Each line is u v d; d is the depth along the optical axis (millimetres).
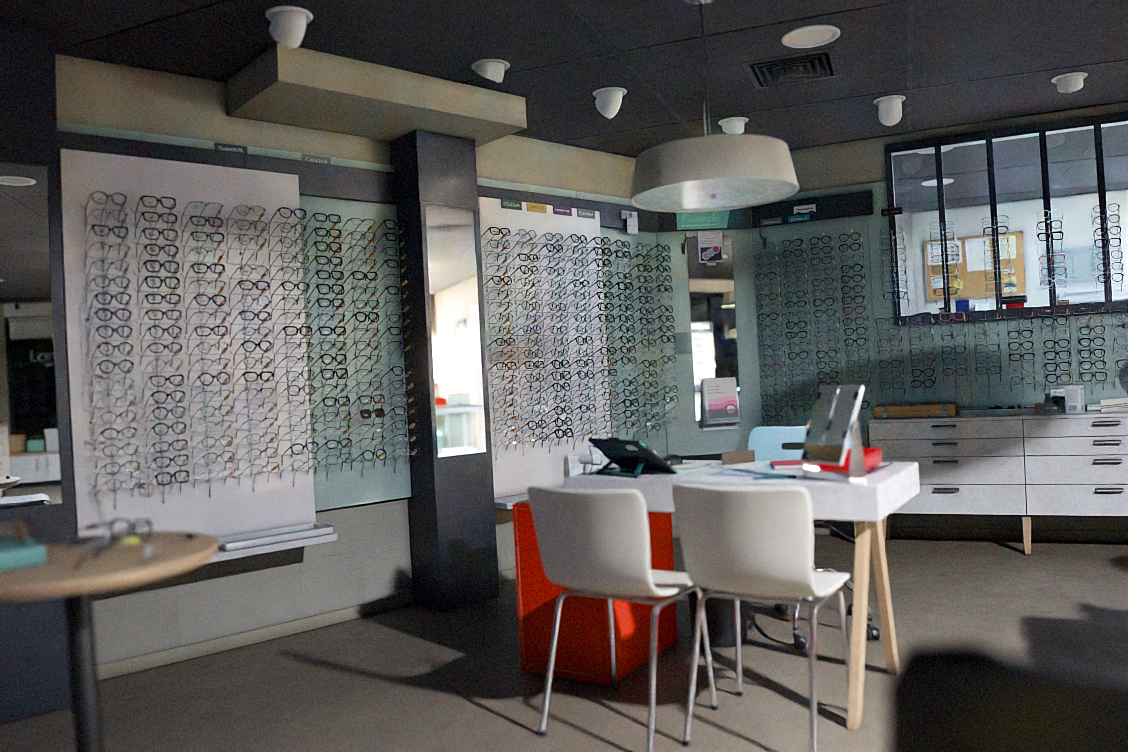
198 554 1913
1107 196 7485
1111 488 4414
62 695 3038
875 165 5352
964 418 4733
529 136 4960
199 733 2787
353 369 4126
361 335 4161
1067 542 4871
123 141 3418
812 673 2388
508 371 4697
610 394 5035
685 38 3588
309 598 3978
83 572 1761
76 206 3272
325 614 4016
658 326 5623
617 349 5205
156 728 2839
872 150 5358
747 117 4794
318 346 4007
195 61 3522
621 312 5392
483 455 4368
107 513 3313
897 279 5248
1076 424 4487
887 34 3627
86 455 3270
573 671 3137
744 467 3127
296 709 2975
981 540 5079
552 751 2549
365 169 4171
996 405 4980
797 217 5499
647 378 5324
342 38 3391
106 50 3335
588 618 3091
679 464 3319
